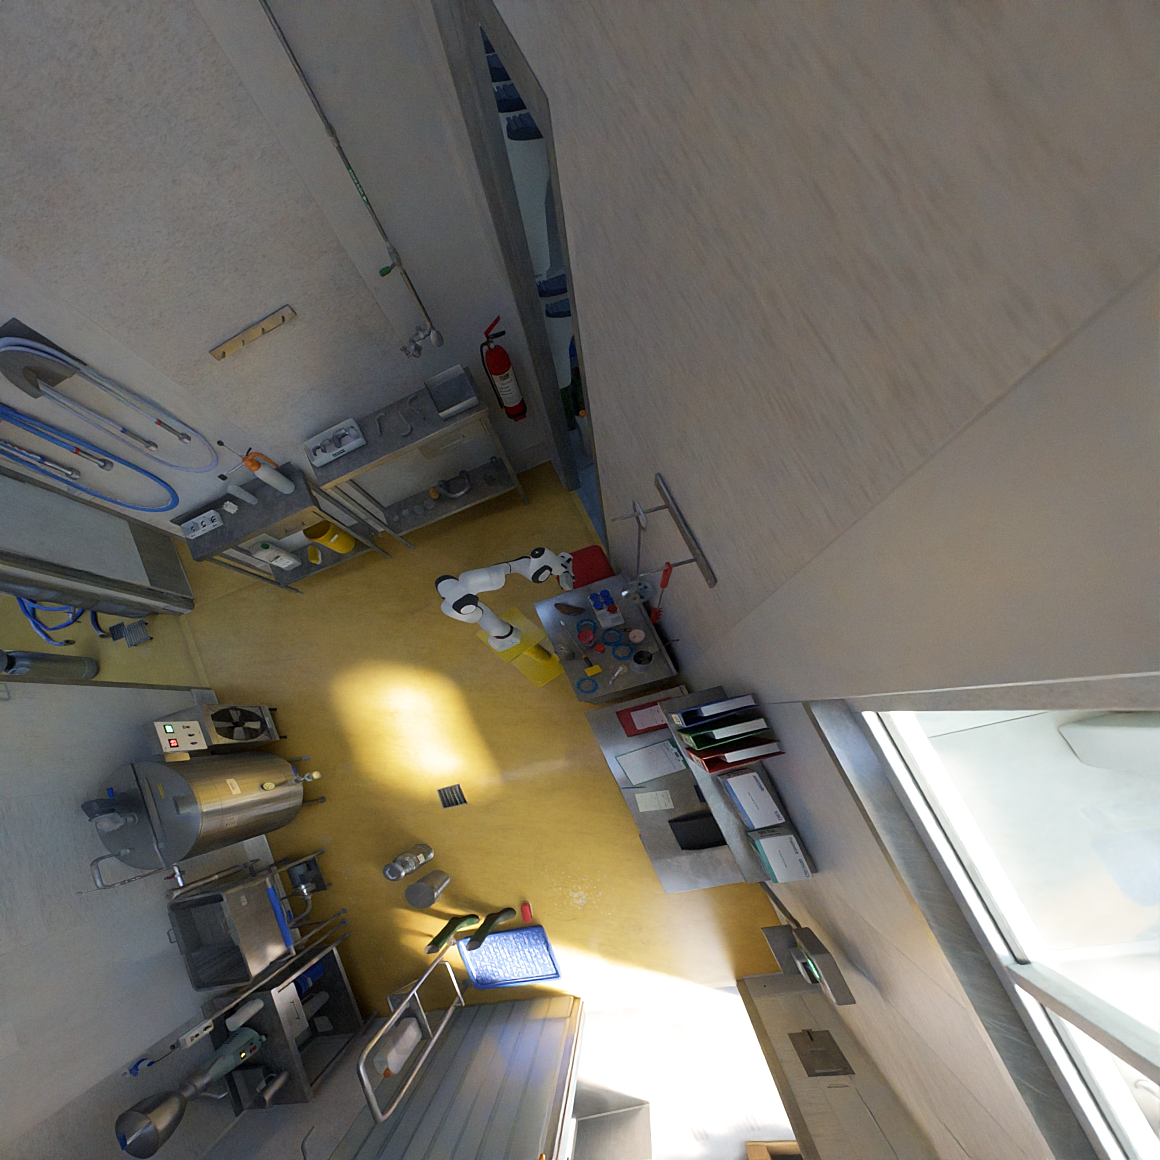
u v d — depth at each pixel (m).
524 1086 2.074
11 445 1.745
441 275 1.574
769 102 0.292
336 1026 2.828
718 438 0.574
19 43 0.924
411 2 0.996
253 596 3.323
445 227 1.436
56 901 2.089
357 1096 2.302
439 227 1.431
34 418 1.696
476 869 2.826
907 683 0.435
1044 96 0.178
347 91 1.102
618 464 1.171
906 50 0.212
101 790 2.307
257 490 2.328
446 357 1.897
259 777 2.558
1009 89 0.186
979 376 0.248
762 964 2.398
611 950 2.602
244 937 2.331
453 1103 2.084
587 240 0.683
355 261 1.464
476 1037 2.527
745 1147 2.399
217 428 1.947
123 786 2.268
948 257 0.235
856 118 0.247
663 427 0.741
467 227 1.451
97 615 3.734
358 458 2.057
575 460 2.674
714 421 0.563
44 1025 1.885
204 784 2.238
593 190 0.587
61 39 0.932
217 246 1.333
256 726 3.031
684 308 0.507
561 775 2.700
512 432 2.457
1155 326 0.178
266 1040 2.357
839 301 0.310
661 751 1.664
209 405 1.831
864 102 0.239
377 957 2.991
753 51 0.286
